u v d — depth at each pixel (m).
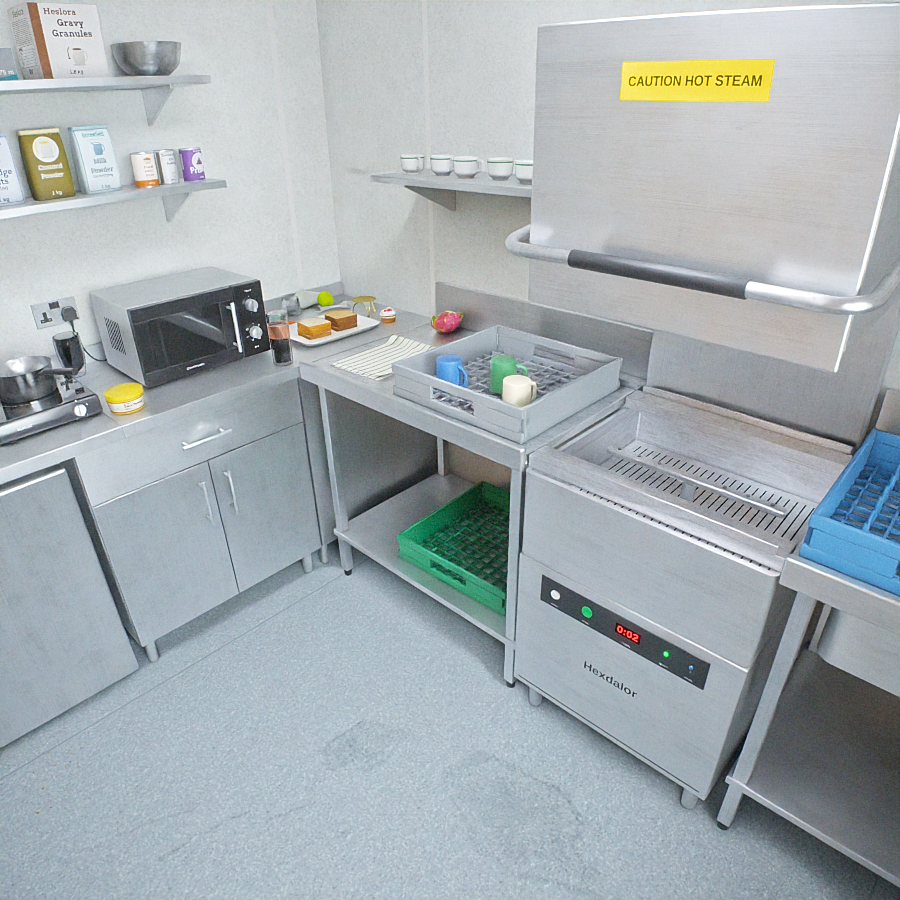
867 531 1.252
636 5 1.652
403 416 1.881
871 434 1.479
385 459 2.696
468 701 2.070
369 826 1.702
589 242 1.242
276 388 2.177
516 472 1.705
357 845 1.656
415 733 1.965
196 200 2.378
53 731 1.961
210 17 2.182
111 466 1.836
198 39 2.180
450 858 1.623
